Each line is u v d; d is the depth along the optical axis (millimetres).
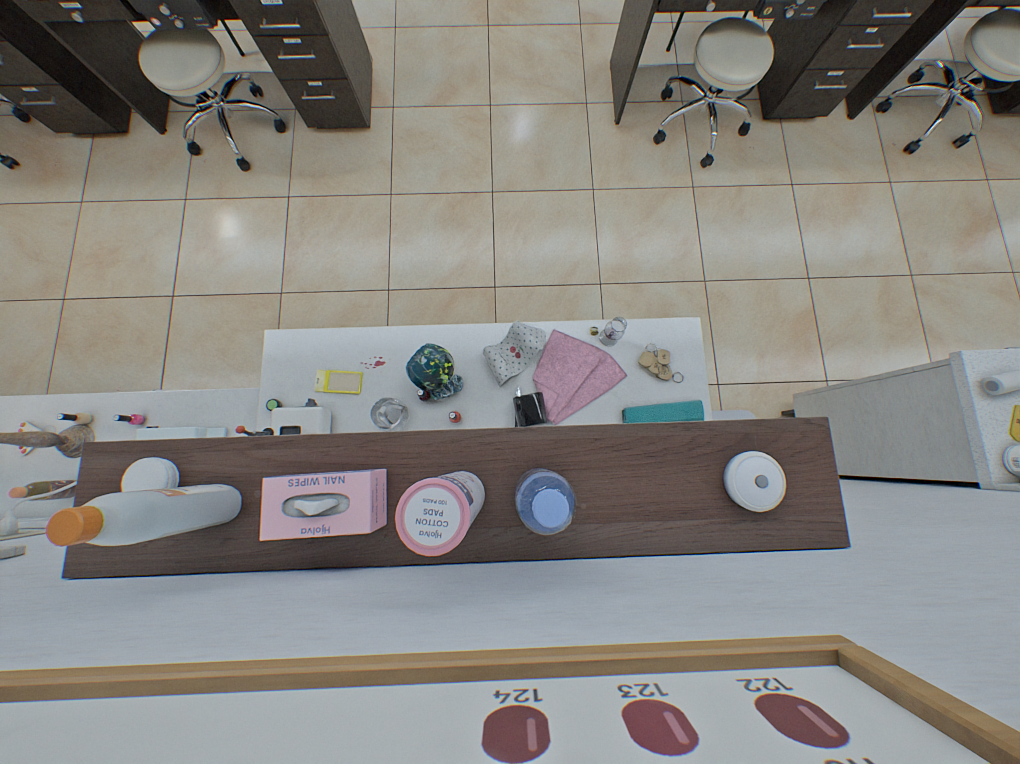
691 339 1199
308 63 1901
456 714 213
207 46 1892
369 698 230
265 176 2286
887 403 1481
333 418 1146
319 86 2019
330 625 355
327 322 2132
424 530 354
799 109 2257
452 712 215
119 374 2070
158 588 485
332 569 544
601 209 2270
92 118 2155
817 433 583
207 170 2289
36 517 1155
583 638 313
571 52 2462
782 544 554
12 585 521
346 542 549
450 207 2263
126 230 2217
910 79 2424
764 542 554
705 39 1931
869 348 2137
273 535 488
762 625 325
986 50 1943
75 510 374
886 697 214
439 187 2285
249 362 2088
